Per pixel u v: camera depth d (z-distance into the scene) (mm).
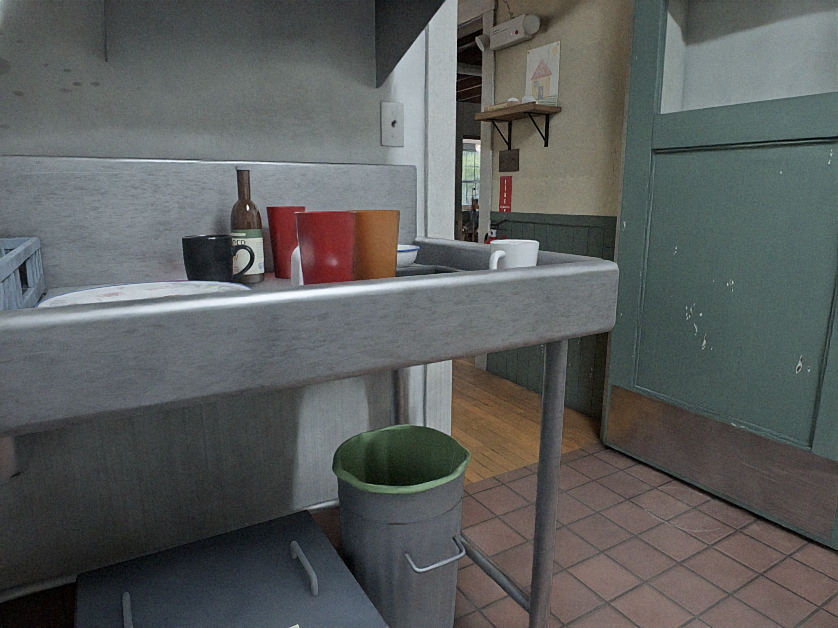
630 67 2010
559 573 1498
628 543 1626
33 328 482
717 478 1835
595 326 859
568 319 825
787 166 1564
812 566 1506
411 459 1255
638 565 1527
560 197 2602
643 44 1894
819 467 1560
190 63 1176
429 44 1433
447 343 718
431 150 1493
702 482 1883
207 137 1220
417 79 1455
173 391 554
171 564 1043
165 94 1162
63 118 1078
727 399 1794
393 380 1439
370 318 654
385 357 674
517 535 1670
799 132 1514
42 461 1167
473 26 3126
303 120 1322
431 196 1519
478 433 2399
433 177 1511
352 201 1313
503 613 1352
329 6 1303
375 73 1393
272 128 1289
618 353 2135
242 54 1225
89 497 1228
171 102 1171
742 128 1645
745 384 1738
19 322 478
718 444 1820
